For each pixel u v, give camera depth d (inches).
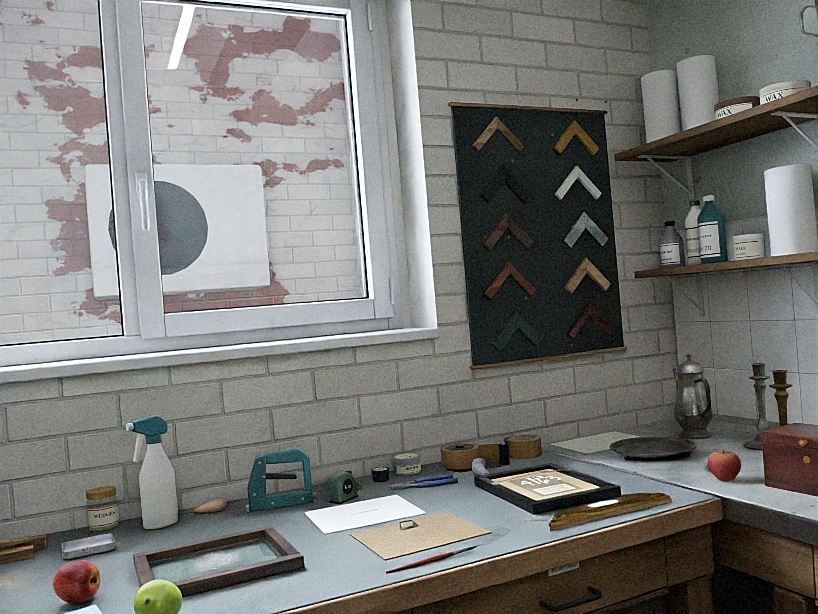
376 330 82.02
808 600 51.21
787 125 73.88
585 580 51.18
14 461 60.47
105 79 70.80
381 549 50.39
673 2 88.37
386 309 81.69
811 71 72.14
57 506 61.74
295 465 70.84
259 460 63.56
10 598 46.42
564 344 84.28
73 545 56.20
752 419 82.24
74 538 59.16
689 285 89.45
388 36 84.28
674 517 53.73
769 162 77.61
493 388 80.77
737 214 82.09
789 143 75.16
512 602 48.54
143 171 71.11
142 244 70.83
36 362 67.20
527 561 48.06
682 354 91.39
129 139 70.65
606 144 88.12
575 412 85.46
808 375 74.95
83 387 63.00
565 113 85.64
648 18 92.51
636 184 90.84
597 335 86.40
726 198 83.35
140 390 65.01
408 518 57.65
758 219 79.31
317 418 71.98
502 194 81.42
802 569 50.84
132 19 71.15
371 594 43.27
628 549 52.94
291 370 71.04
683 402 78.26
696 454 70.79
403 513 58.88
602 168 87.70
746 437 76.34
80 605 44.42
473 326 79.17
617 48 90.41
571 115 86.01
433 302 78.45
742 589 85.18
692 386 77.97
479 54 81.67
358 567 47.52
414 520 56.60
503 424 81.16
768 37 76.42
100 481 63.28
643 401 89.99
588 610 51.21
